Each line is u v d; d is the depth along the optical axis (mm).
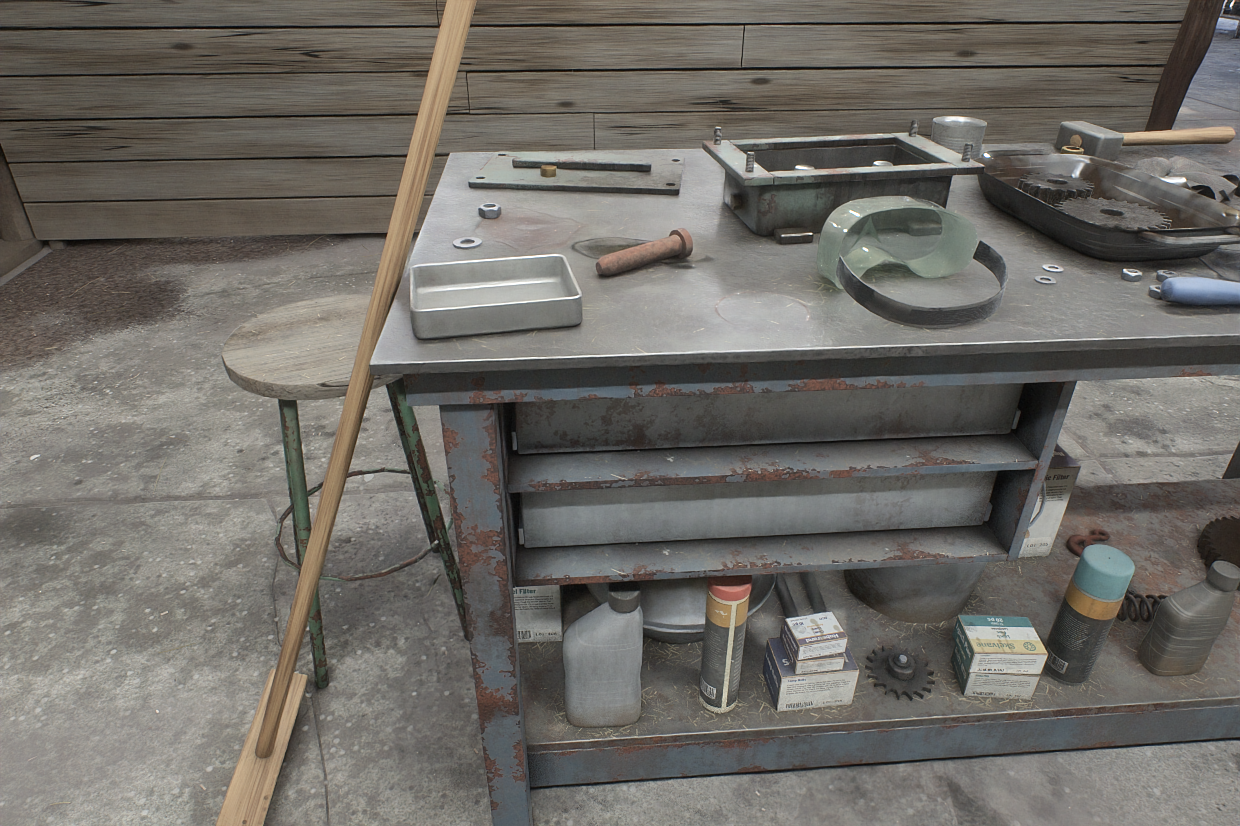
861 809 1243
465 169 1187
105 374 2405
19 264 3138
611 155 1228
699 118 3207
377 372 679
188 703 1405
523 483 862
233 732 1356
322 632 1396
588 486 869
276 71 3000
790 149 1034
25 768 1297
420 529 1804
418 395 730
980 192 1097
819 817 1231
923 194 947
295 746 1333
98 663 1479
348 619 1573
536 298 780
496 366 685
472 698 1416
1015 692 1146
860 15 3060
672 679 1182
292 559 1719
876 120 3266
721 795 1262
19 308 2800
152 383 2360
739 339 715
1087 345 721
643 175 1134
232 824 1108
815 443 929
